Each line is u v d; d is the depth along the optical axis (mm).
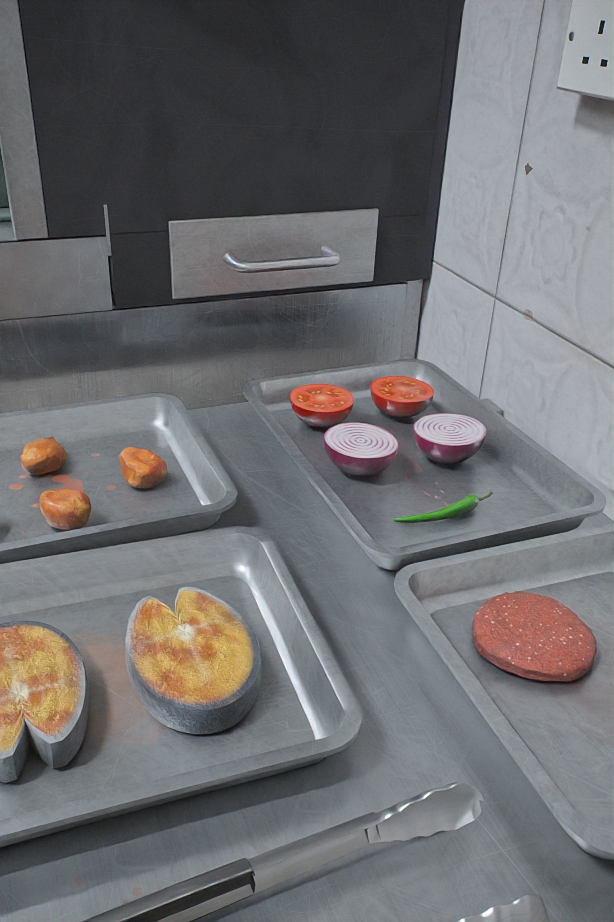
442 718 508
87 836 432
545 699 522
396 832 431
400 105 874
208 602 555
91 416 788
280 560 588
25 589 576
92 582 591
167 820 442
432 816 440
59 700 478
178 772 465
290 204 882
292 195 878
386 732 497
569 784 468
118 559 592
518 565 614
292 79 821
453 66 876
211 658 510
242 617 577
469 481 745
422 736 496
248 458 770
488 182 857
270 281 908
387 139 886
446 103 893
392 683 532
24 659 506
